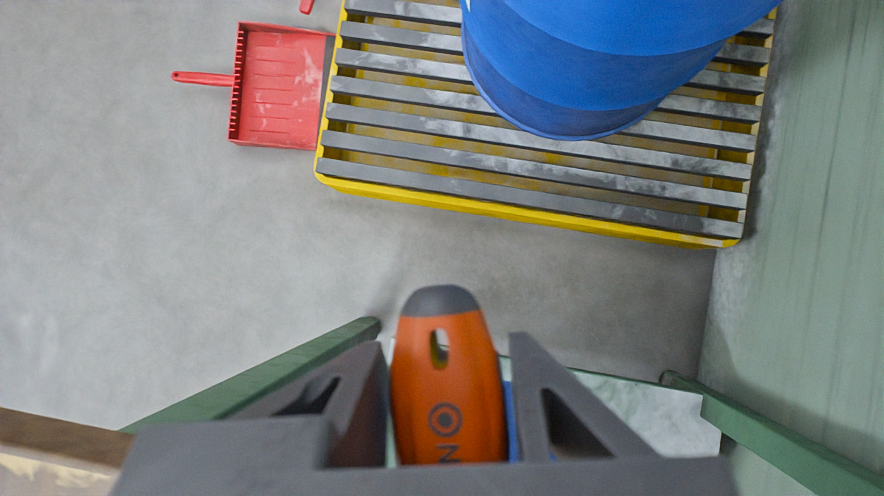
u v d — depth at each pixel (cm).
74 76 120.7
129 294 117.8
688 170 94.1
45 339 118.9
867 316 65.2
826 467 57.7
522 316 111.1
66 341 118.6
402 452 12.3
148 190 118.4
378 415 12.1
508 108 91.4
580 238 110.8
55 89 120.9
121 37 120.2
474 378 11.9
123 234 118.4
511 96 84.8
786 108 91.4
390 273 113.6
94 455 24.3
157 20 119.7
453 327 12.0
